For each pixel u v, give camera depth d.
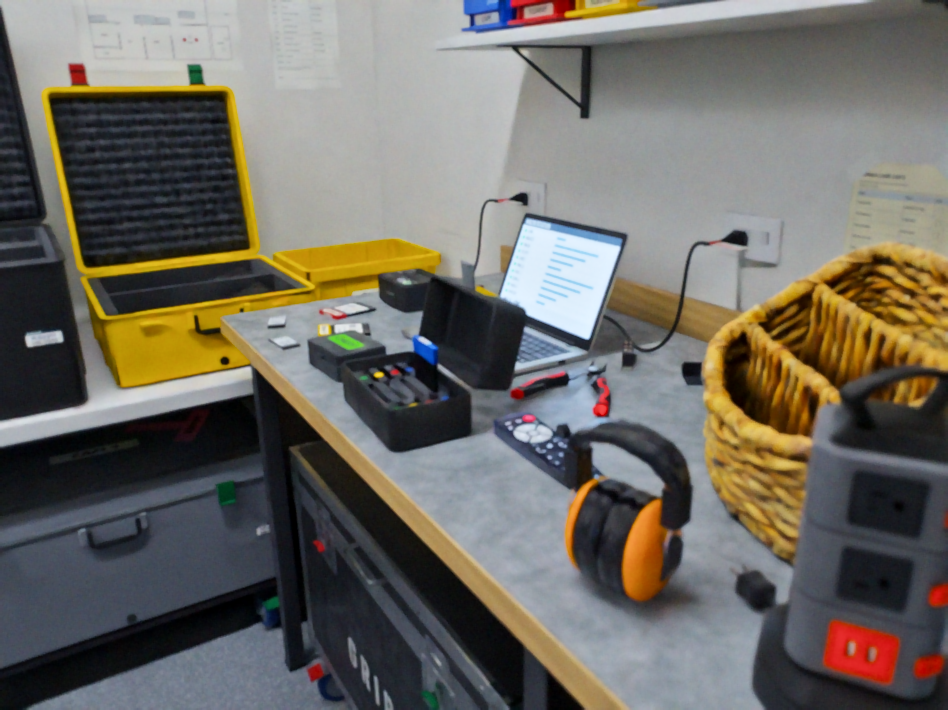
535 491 0.882
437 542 0.822
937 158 1.003
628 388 1.178
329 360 1.230
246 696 1.794
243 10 2.161
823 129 1.132
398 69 2.262
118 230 2.004
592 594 0.702
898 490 0.479
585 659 0.623
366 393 1.032
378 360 1.155
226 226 2.140
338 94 2.365
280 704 1.769
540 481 0.904
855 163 1.098
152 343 1.640
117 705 1.777
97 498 1.683
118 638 1.995
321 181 2.413
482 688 0.988
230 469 1.824
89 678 1.861
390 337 1.443
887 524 0.488
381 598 1.278
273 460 1.683
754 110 1.228
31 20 1.920
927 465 0.473
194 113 2.078
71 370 1.527
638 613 0.676
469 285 1.069
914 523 0.481
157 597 1.820
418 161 2.261
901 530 0.486
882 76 1.044
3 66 1.846
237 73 2.198
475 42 1.449
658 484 0.893
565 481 0.716
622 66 1.464
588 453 0.709
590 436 0.668
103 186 1.992
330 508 1.441
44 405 1.520
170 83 2.117
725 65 1.261
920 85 1.005
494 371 1.010
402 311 1.612
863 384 0.491
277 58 2.242
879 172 1.071
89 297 1.755
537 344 1.348
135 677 1.861
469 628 1.069
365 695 1.475
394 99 2.321
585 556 0.680
